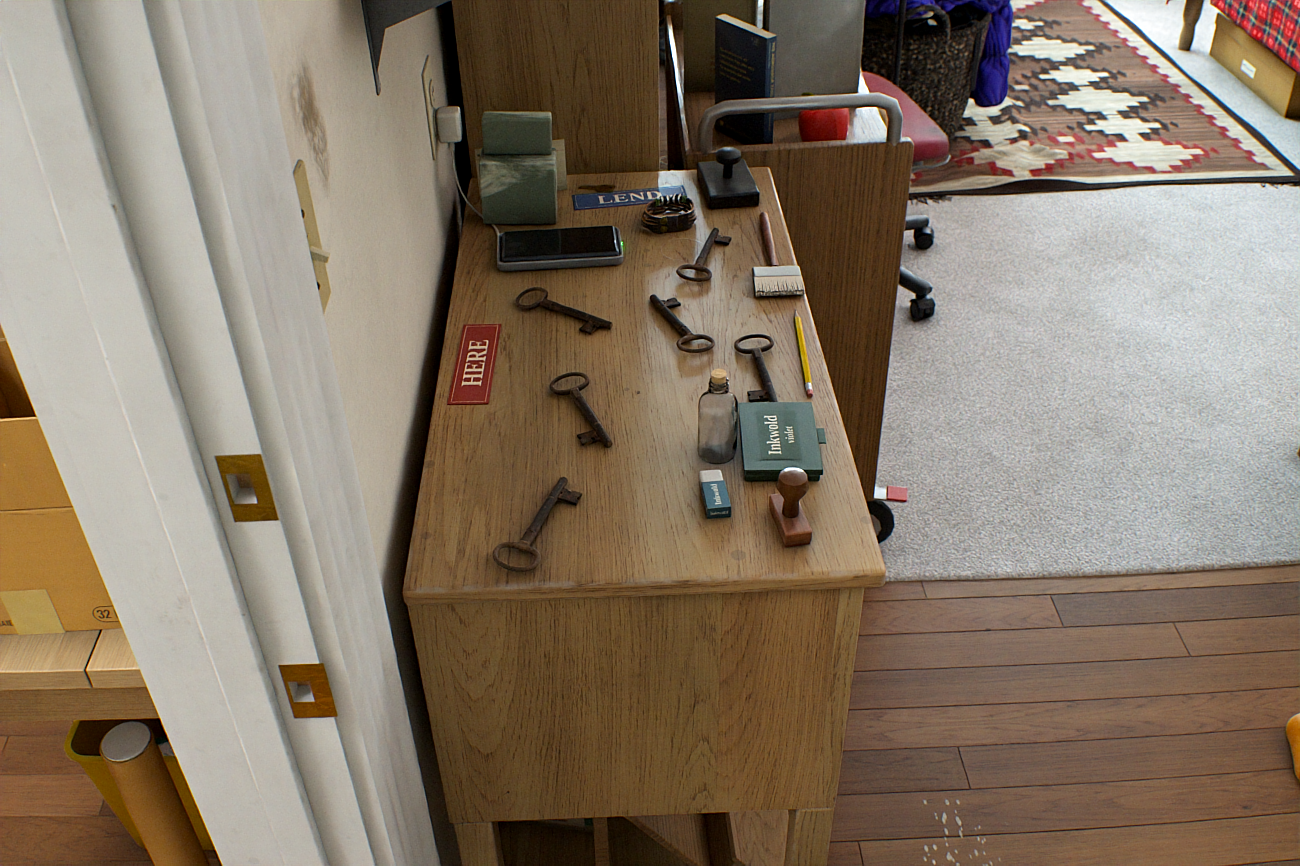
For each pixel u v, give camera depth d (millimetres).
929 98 3523
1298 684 2024
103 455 751
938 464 2515
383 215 1187
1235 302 2981
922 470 2501
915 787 1894
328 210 954
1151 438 2562
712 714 1204
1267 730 1951
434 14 1613
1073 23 4580
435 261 1527
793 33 1893
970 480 2471
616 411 1274
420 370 1373
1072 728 1974
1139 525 2348
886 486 2464
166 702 906
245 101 691
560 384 1317
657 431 1244
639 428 1249
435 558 1102
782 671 1167
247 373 723
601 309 1438
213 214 658
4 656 1154
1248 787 1865
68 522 1093
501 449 1228
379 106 1190
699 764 1253
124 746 1431
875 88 2998
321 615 852
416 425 1330
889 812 1859
